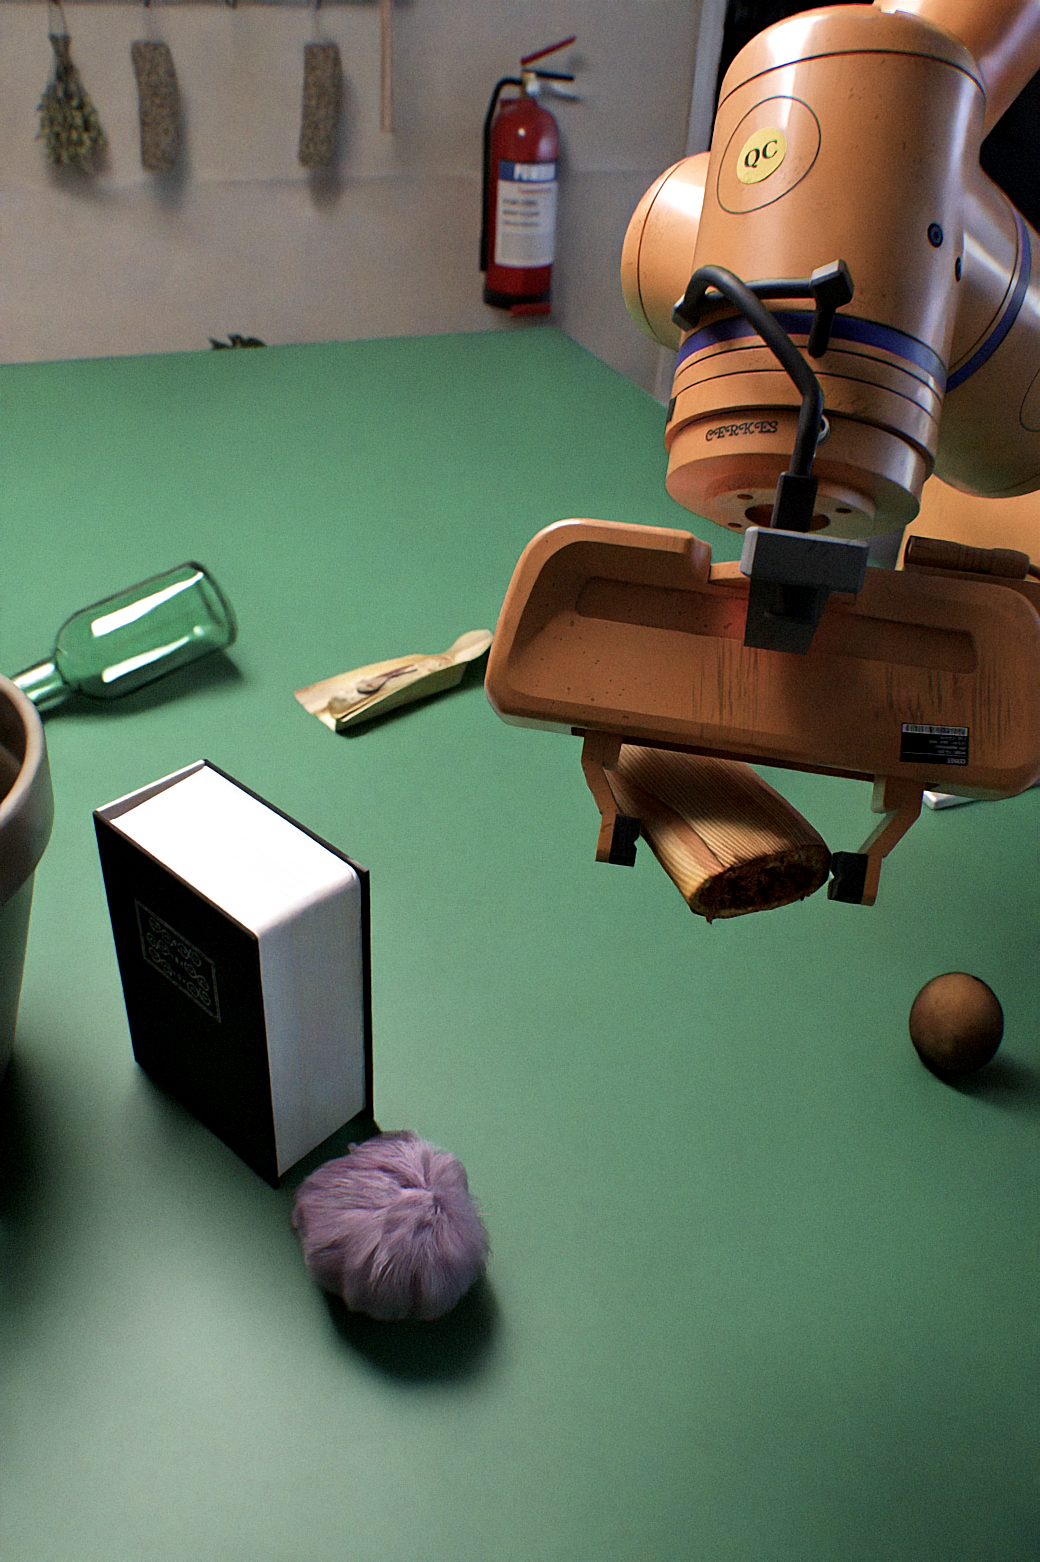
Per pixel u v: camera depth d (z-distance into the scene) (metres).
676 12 2.723
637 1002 0.813
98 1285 0.636
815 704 0.461
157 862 0.621
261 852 0.634
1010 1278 0.665
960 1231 0.687
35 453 1.481
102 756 1.001
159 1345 0.612
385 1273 0.587
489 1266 0.655
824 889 0.913
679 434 0.477
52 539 1.303
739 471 0.465
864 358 0.441
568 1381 0.608
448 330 2.916
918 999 0.769
